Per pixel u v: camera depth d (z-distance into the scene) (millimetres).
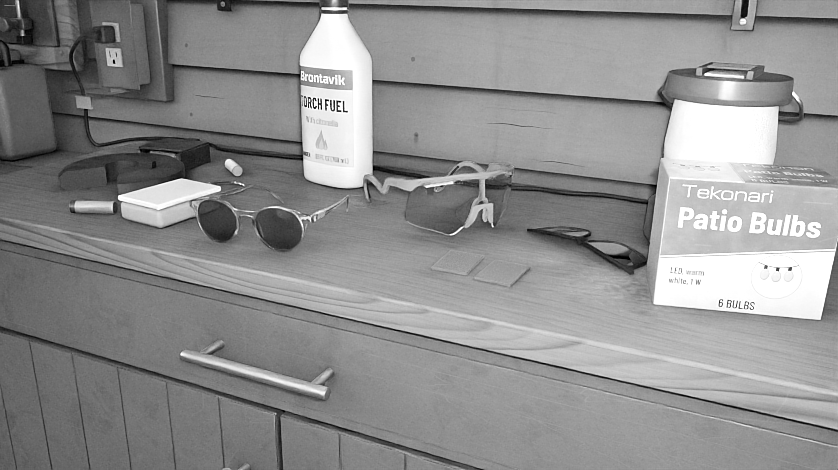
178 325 755
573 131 941
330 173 933
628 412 567
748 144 677
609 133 922
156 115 1226
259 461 762
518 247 739
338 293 637
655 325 575
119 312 788
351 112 898
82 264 793
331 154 923
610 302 615
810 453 516
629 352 539
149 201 775
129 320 785
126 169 917
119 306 785
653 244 638
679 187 576
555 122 949
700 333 563
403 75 1012
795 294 584
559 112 945
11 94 1180
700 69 692
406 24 999
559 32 915
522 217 833
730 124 674
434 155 1027
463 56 972
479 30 957
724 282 593
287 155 1085
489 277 656
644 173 912
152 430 823
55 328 844
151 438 828
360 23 1027
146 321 774
